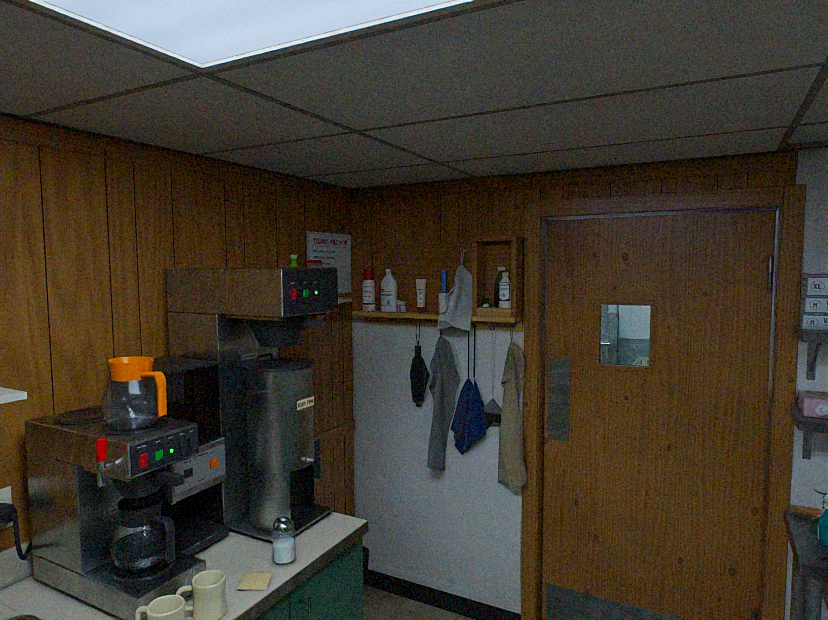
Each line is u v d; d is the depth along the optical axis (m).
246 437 1.998
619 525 2.573
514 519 2.733
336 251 2.945
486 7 0.936
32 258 1.639
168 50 1.126
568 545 2.693
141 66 1.197
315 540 1.849
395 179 2.724
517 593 2.753
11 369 1.600
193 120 1.621
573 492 2.663
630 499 2.541
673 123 1.677
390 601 3.041
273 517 1.865
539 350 2.619
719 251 2.303
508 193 2.636
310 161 2.242
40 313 1.664
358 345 3.097
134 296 1.933
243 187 2.363
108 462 1.373
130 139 1.871
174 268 1.945
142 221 1.951
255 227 2.432
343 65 1.198
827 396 2.006
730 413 2.326
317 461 1.876
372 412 3.085
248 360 1.994
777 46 1.109
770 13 0.964
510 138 1.854
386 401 3.036
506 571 2.773
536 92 1.388
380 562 3.132
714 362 2.341
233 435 1.942
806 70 1.248
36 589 1.574
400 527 3.052
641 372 2.480
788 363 2.147
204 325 1.892
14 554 1.603
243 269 1.788
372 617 2.902
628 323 5.390
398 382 2.991
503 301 2.559
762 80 1.311
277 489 1.858
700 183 2.255
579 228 2.562
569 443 2.656
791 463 2.166
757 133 1.836
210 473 1.786
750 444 2.300
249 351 1.997
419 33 1.039
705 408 2.369
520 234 2.623
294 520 1.947
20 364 1.620
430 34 1.043
